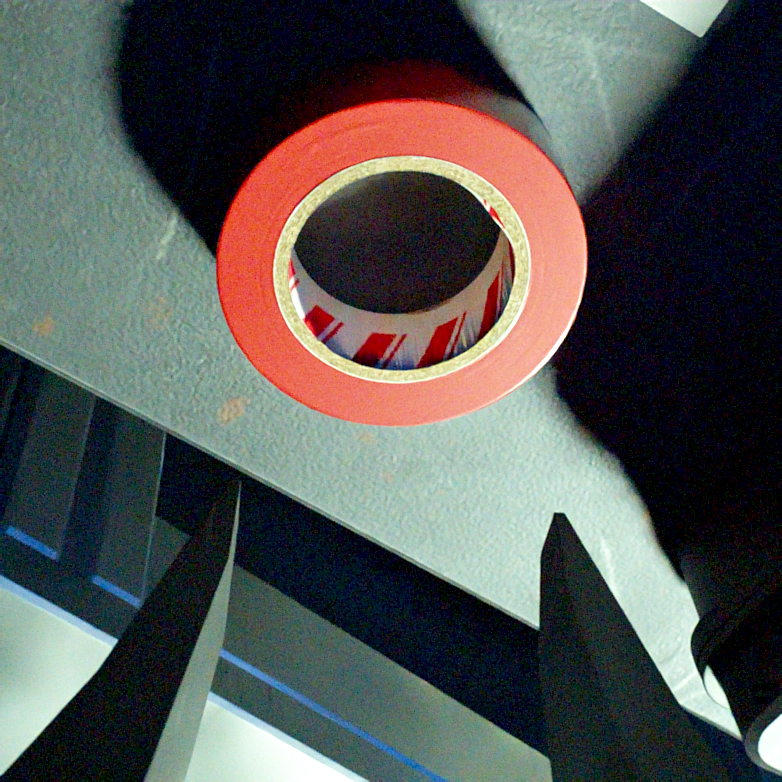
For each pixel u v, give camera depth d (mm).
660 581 291
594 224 243
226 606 183
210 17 218
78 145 229
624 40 224
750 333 257
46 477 335
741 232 245
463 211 240
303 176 213
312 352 231
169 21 218
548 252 223
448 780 376
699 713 316
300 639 370
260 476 271
